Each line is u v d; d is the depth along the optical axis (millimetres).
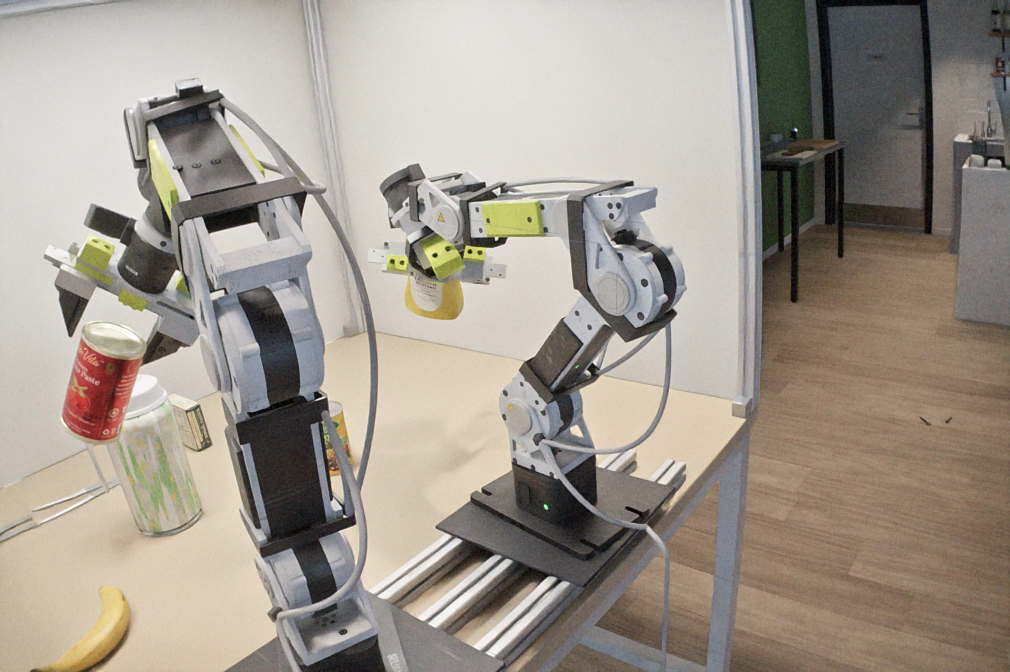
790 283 4596
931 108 5105
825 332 3703
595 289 692
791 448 2634
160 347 701
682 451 1060
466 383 1413
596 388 1319
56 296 1209
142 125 539
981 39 4602
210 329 450
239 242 1520
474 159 1406
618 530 819
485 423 1236
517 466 868
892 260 4840
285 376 468
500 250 1439
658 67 1093
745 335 1122
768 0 4863
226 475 1146
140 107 548
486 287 1497
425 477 1082
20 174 1119
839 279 4556
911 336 3479
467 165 1423
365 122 1576
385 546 918
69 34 1142
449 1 1314
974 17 4576
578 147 1243
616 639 1547
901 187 5612
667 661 1453
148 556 926
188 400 1247
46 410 1213
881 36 5280
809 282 4570
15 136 1098
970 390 2803
